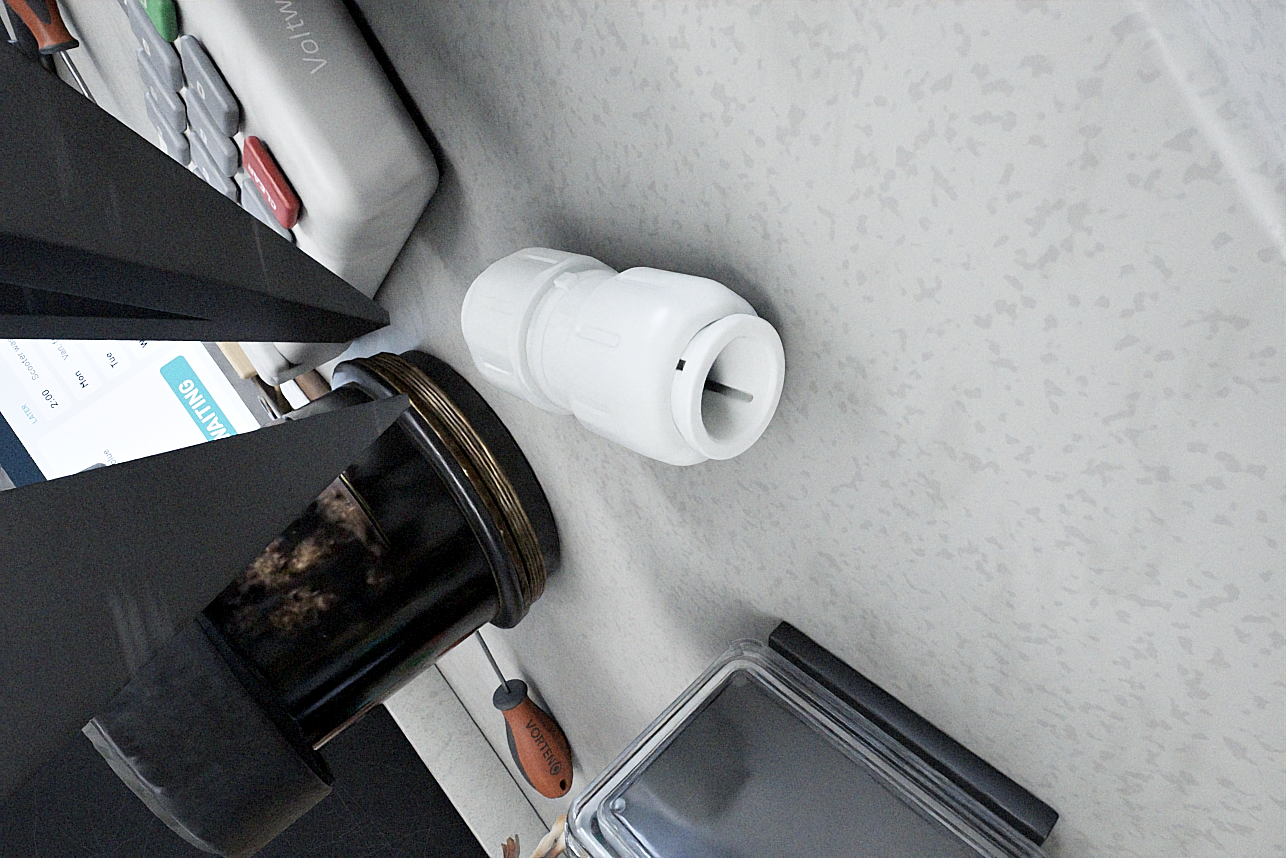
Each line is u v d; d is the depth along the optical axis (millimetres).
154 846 514
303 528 181
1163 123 62
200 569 52
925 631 119
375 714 594
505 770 611
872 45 76
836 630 138
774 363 104
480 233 162
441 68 139
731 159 98
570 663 292
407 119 149
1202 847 99
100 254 50
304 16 141
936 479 100
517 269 121
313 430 66
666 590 187
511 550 204
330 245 156
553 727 362
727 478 139
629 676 245
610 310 101
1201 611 82
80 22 352
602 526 196
